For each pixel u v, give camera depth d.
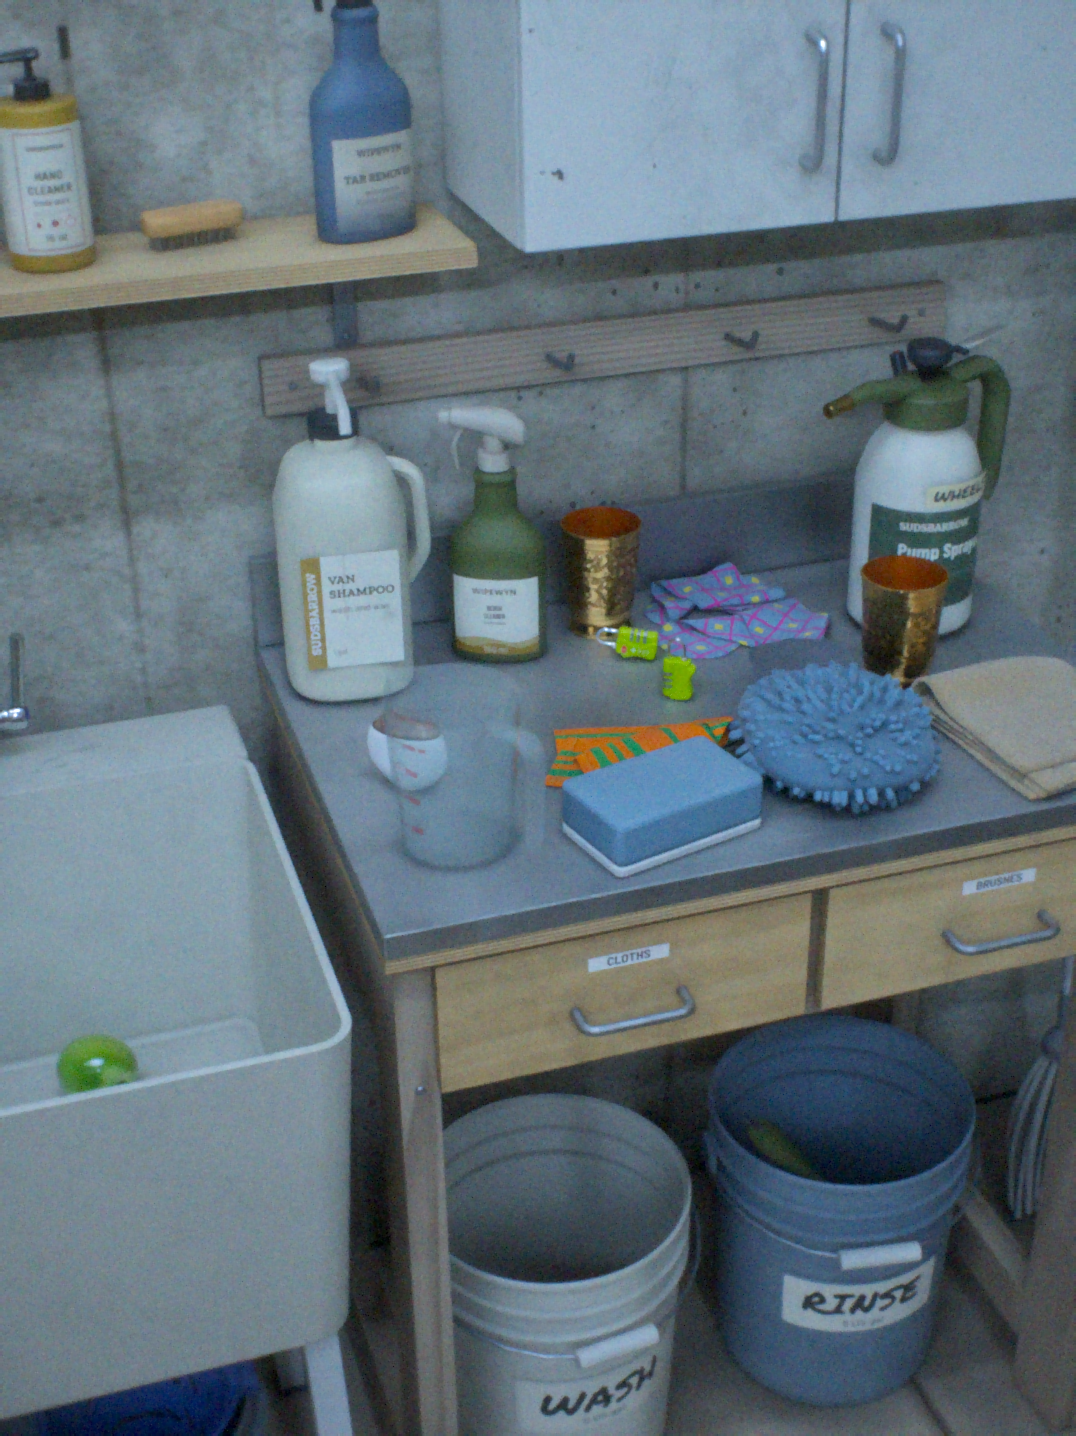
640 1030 1.741
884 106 1.738
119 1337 1.629
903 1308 2.225
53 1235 1.547
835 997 1.796
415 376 1.983
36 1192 1.519
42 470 1.930
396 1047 1.688
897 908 1.769
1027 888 1.808
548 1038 1.712
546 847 1.711
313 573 1.868
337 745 1.875
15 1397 1.627
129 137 1.809
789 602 2.125
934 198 1.796
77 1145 1.507
